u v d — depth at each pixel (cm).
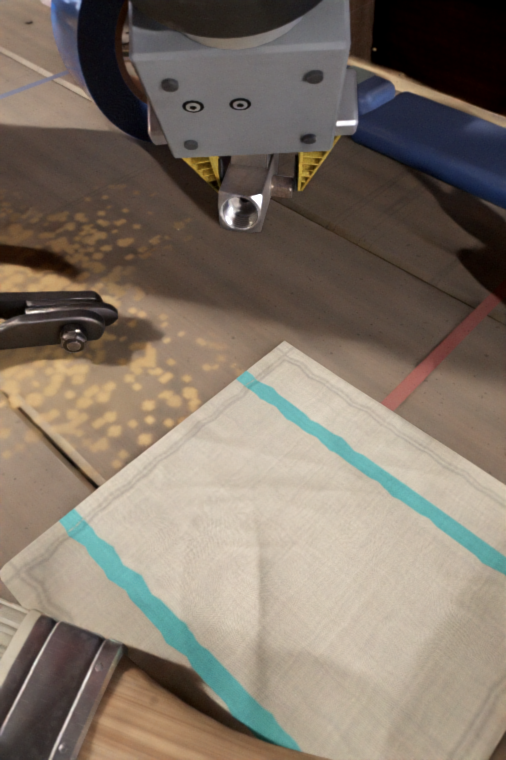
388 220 35.6
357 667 19.4
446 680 19.1
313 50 18.6
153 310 30.3
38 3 58.7
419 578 21.3
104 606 20.6
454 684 19.1
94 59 34.5
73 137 41.7
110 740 16.7
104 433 25.4
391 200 36.9
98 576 21.3
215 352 28.5
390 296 31.2
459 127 39.4
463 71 60.7
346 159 40.1
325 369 27.7
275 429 25.5
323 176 38.7
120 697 17.4
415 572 21.4
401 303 30.8
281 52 18.7
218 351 28.5
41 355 28.2
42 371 27.6
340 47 18.5
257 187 33.2
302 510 23.0
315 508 23.0
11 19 55.9
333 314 30.3
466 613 20.5
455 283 31.9
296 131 23.9
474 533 22.4
